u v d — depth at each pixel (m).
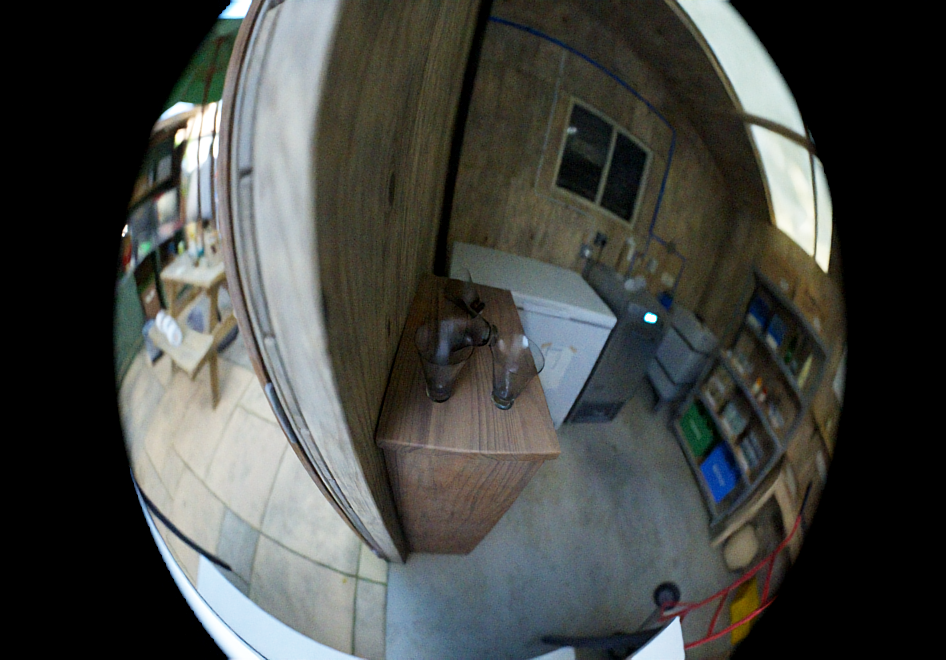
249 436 0.842
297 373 0.163
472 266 1.085
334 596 0.521
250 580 0.312
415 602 0.638
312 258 0.119
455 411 0.376
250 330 0.147
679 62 0.522
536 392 0.452
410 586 0.689
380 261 0.272
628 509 1.120
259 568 0.395
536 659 0.386
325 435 0.209
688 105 0.683
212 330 0.778
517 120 1.082
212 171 0.898
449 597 0.691
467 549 0.781
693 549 0.782
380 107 0.154
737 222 1.171
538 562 0.874
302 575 0.515
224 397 0.884
